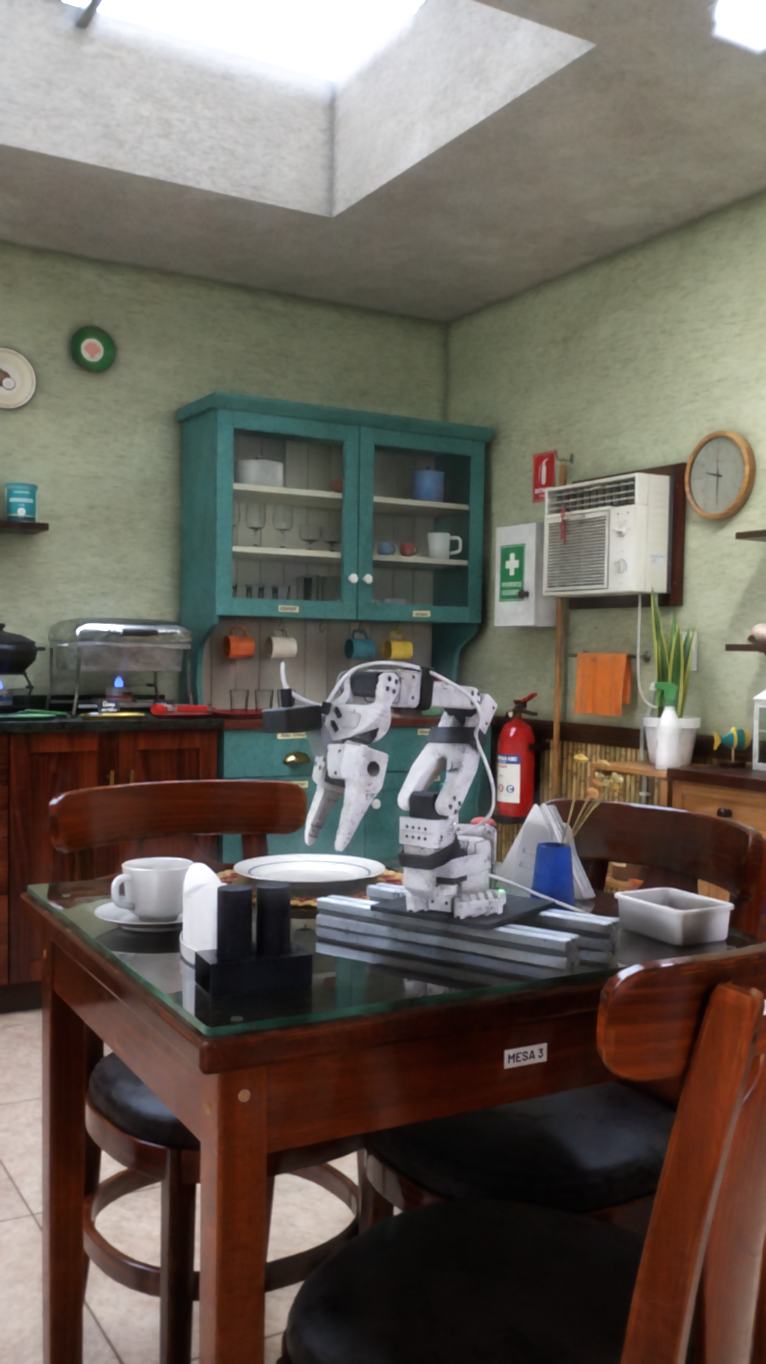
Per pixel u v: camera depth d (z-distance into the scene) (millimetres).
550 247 3912
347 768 1126
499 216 3643
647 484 3665
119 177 3392
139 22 3339
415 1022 1069
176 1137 1570
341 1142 1650
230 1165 1014
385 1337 1063
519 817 4255
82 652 3747
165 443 4273
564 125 3009
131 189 3479
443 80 3134
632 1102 1633
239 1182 1019
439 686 1212
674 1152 889
